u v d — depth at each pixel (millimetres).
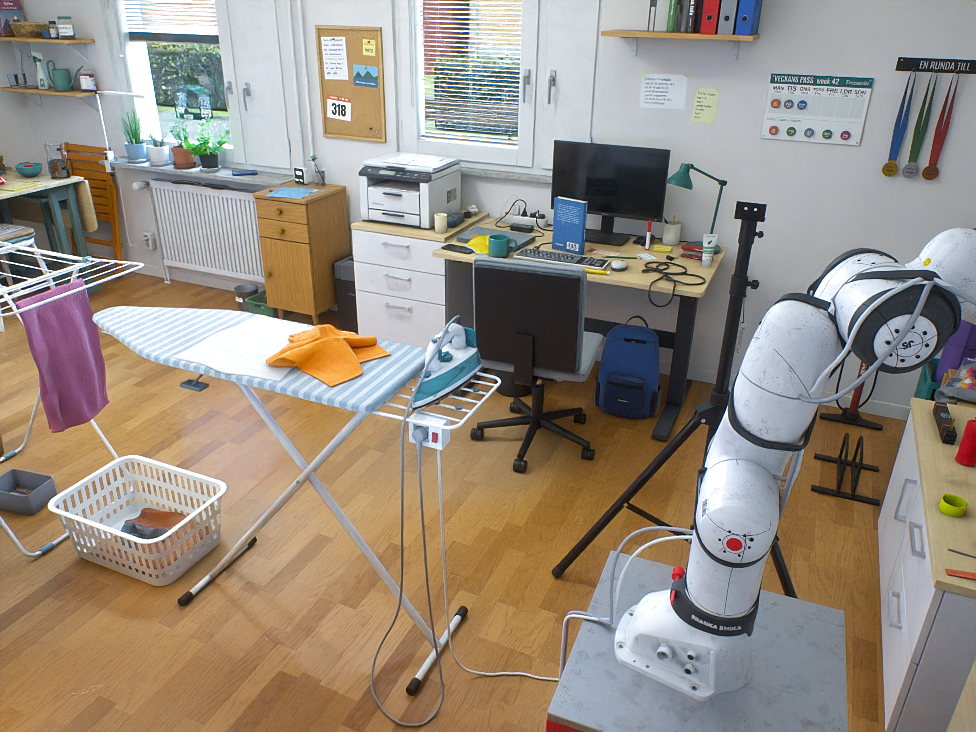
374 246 3759
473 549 2688
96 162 5053
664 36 3124
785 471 3171
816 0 3067
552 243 3468
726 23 3013
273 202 4037
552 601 2461
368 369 1939
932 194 3169
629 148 3398
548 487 3036
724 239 3586
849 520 2870
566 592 2499
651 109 3490
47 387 2296
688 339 3437
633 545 2720
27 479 2946
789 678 1228
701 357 3864
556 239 3446
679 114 3449
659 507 2927
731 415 1034
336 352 1942
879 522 2692
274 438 3342
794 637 1308
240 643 2283
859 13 3026
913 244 3271
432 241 3612
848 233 3358
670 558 2659
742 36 3009
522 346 2876
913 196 3200
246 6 4154
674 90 3417
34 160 5228
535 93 3702
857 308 906
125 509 2814
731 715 1163
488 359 2972
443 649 2273
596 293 3960
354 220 4397
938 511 1953
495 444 3323
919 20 2956
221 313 2266
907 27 2981
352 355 1945
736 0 2968
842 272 982
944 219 3187
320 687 2142
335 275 4295
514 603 2450
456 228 3722
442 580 2542
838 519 2874
